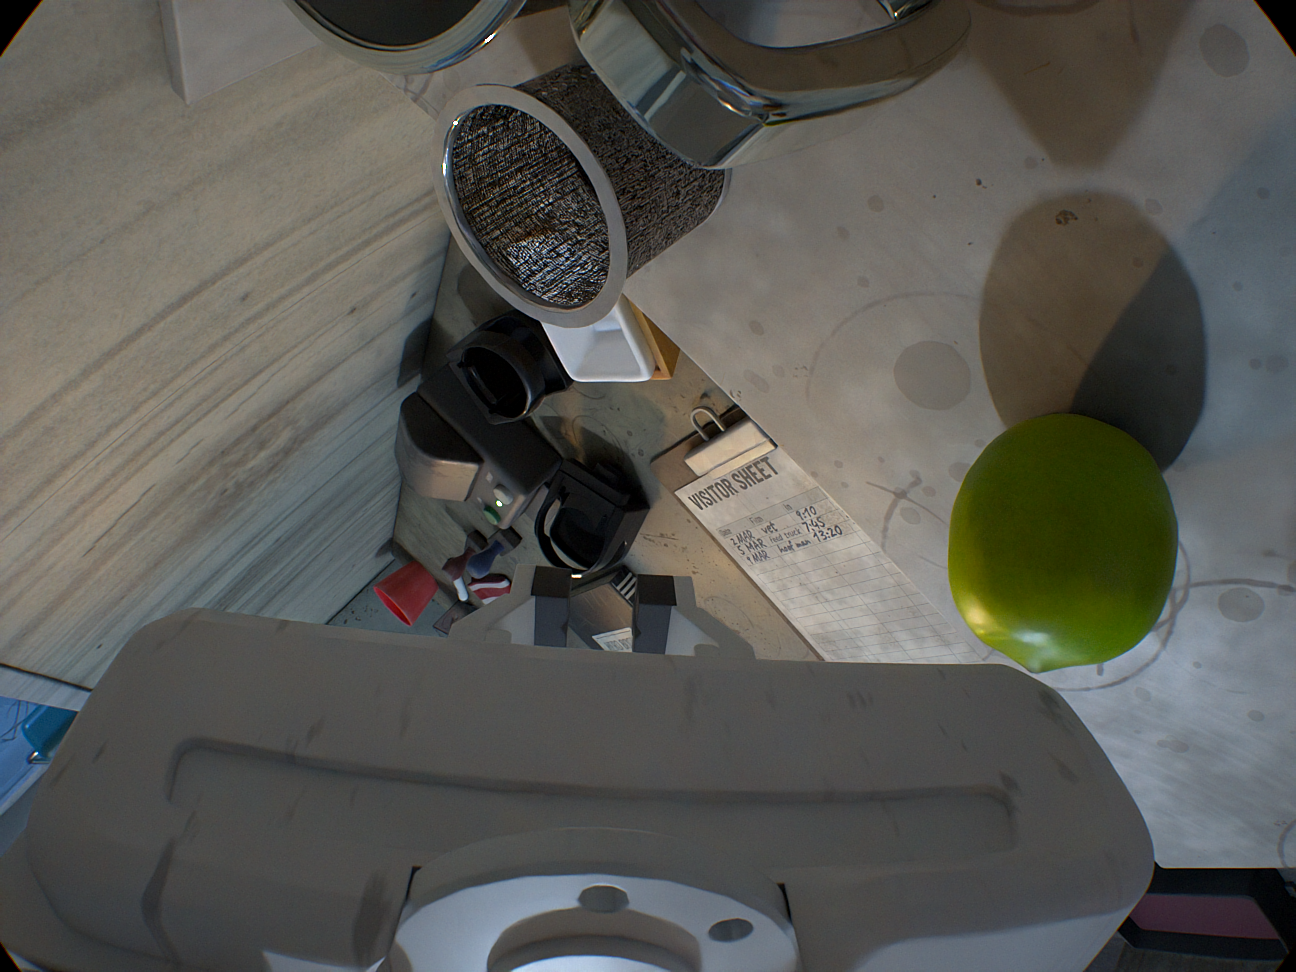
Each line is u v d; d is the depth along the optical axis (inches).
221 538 26.81
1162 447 7.10
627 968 3.42
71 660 21.38
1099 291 6.54
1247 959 59.11
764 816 4.35
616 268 7.49
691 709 5.08
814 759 4.72
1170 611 8.34
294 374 22.27
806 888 3.67
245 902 3.12
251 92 11.34
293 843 3.54
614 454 26.49
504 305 24.51
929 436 9.38
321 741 4.31
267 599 38.86
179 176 11.47
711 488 23.75
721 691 5.30
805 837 4.20
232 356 18.19
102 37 7.73
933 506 10.15
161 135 10.26
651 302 11.07
